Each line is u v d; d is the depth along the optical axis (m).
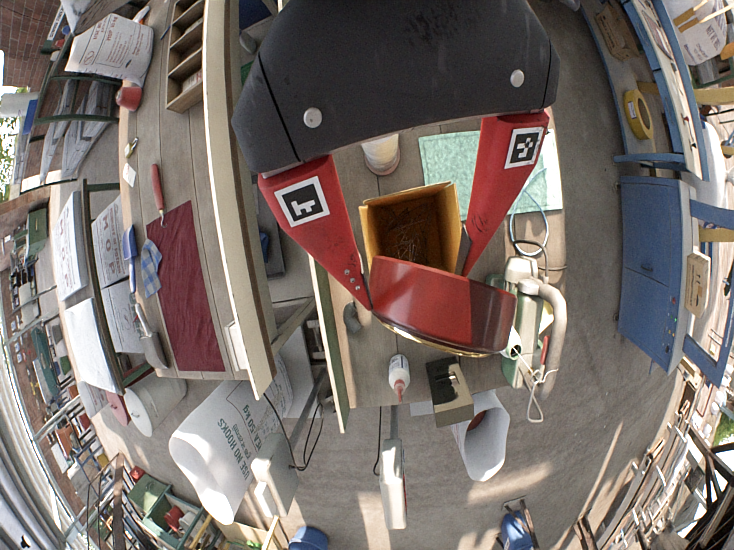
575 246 1.292
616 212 1.166
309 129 0.072
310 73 0.059
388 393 0.730
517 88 0.066
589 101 1.048
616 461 1.527
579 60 0.983
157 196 0.689
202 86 0.565
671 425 1.213
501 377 0.668
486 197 0.114
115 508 1.750
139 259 0.790
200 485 0.946
